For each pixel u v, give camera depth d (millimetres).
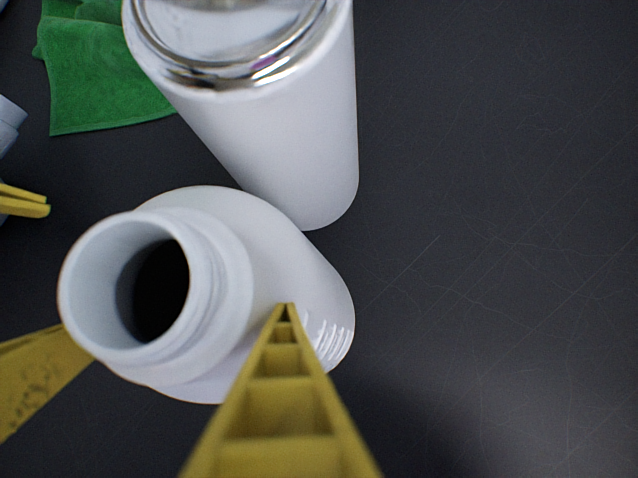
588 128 268
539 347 243
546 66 280
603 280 247
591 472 226
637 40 277
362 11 305
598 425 231
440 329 251
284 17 117
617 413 231
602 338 240
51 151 309
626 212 254
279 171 161
